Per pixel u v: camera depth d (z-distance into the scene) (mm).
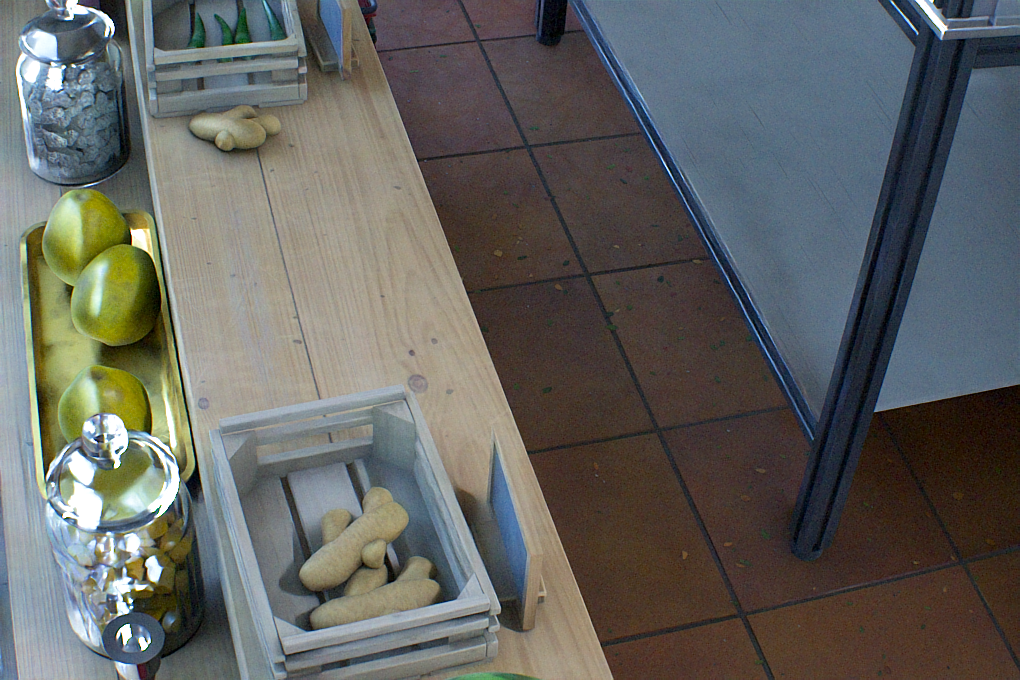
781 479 2191
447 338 1266
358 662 1024
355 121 1469
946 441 2265
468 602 992
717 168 2311
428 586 1041
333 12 1512
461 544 1043
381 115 1479
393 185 1403
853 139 2393
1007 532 2142
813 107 2447
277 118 1466
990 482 2210
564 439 2220
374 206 1380
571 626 1069
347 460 1152
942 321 2102
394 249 1341
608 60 2571
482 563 1028
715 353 2368
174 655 1152
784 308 2098
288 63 1449
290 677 993
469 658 1030
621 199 2620
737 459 2214
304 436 1120
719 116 2408
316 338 1256
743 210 2244
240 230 1345
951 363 2042
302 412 1104
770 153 2349
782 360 2045
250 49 1428
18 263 1458
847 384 1863
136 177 1563
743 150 2349
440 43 2924
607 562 2064
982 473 2222
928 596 2051
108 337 1343
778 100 2453
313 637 962
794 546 2085
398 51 2896
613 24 2578
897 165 1670
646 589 2036
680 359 2354
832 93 2481
